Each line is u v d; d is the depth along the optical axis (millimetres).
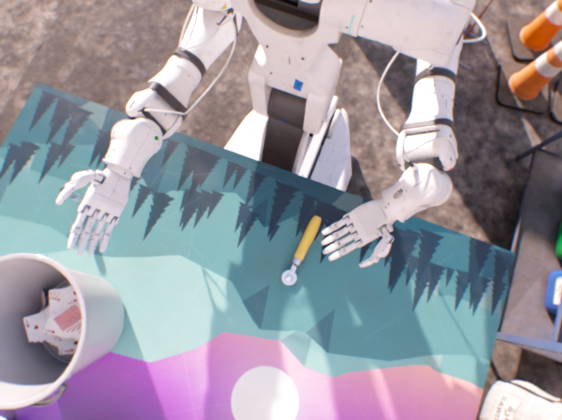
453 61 717
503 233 1698
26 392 666
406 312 882
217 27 810
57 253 913
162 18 1952
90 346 690
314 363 857
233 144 1390
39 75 1879
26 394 654
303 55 667
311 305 886
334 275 902
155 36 1927
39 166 963
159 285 896
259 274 902
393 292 893
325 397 841
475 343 866
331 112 1327
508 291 1513
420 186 655
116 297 851
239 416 832
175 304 886
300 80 772
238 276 901
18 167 963
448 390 844
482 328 874
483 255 913
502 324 1483
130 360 858
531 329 1479
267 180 955
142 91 742
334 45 1916
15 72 1883
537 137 1804
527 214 1585
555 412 1162
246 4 578
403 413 833
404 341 868
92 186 700
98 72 1881
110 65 1890
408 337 870
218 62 1894
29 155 970
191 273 903
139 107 717
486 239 1691
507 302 1503
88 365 773
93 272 903
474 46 1919
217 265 907
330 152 1383
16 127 988
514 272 1530
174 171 960
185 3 1974
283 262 909
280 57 706
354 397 841
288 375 851
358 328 874
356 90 1858
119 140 716
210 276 901
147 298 889
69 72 1881
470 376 850
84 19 1953
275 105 947
